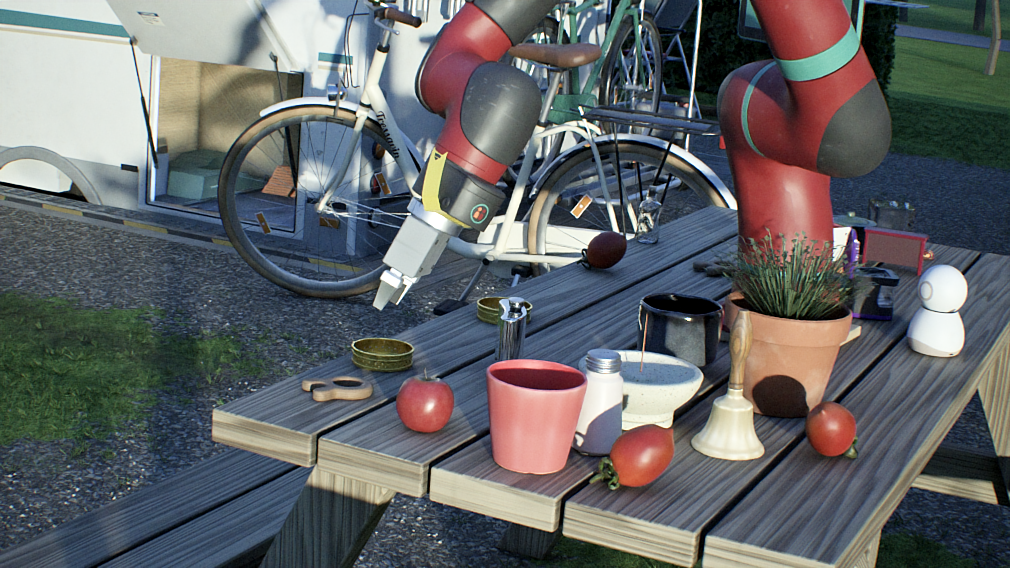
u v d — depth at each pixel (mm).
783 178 2115
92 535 2061
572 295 2356
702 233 2905
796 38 1829
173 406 3979
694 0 10006
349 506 1923
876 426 1836
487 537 3326
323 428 1684
